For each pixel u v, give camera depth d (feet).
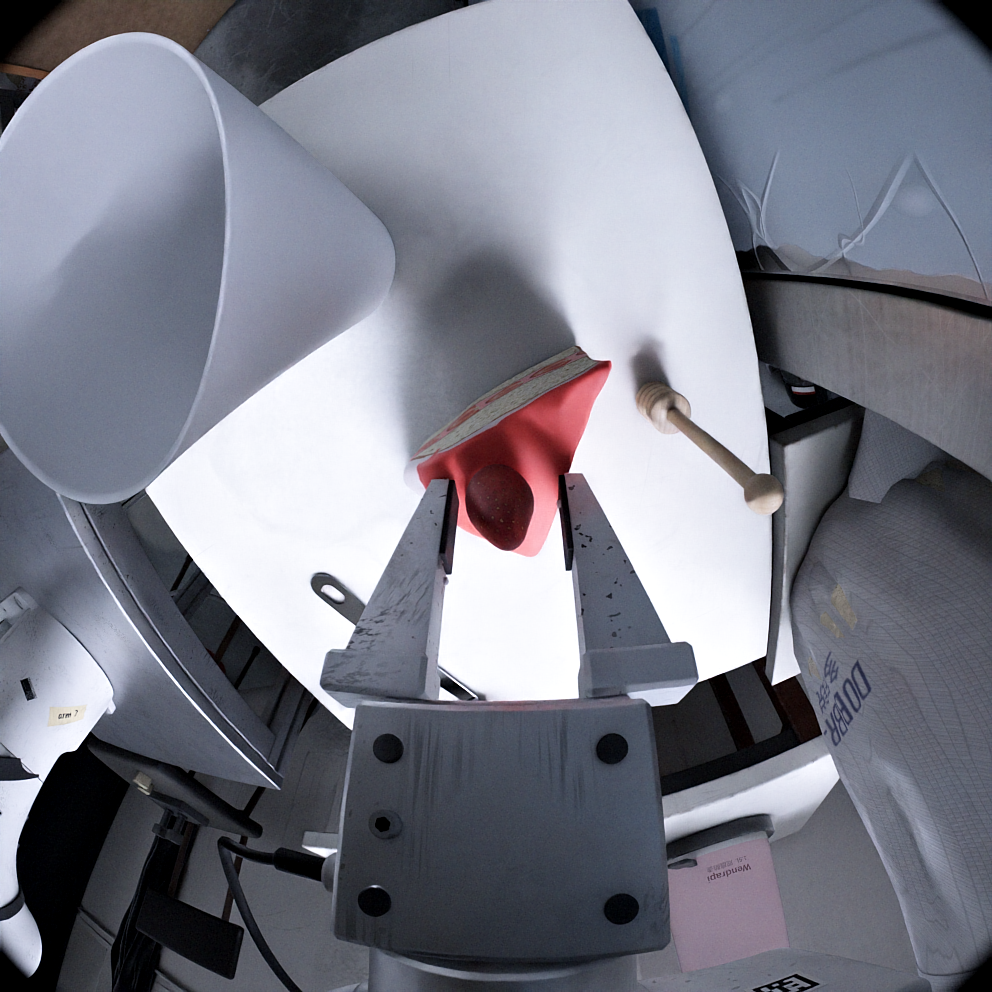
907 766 0.346
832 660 0.613
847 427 0.651
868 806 0.431
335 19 1.449
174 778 1.653
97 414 0.238
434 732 0.244
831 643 0.628
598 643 0.327
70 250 0.189
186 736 1.075
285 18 1.370
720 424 0.676
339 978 1.483
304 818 2.820
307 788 3.116
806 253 0.403
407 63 0.387
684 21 0.291
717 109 0.385
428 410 0.668
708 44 0.295
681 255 0.540
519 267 0.559
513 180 0.493
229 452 0.697
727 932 0.802
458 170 0.484
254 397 0.647
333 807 2.875
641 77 0.394
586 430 0.686
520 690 1.022
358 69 0.386
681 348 0.614
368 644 0.340
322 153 0.456
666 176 0.479
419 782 0.221
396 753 0.230
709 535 0.790
